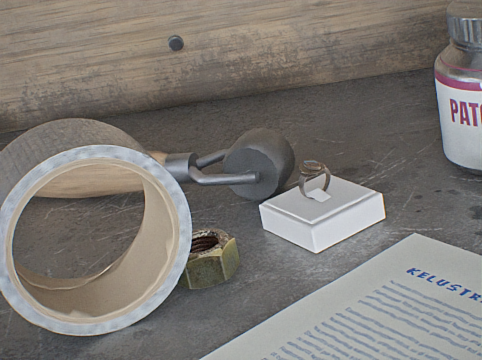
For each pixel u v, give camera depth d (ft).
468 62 1.739
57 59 2.495
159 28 2.433
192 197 1.987
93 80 2.509
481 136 1.755
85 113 2.550
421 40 2.376
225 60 2.450
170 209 1.541
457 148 1.812
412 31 2.369
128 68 2.486
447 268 1.539
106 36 2.456
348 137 2.111
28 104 2.557
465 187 1.788
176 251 1.570
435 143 1.992
